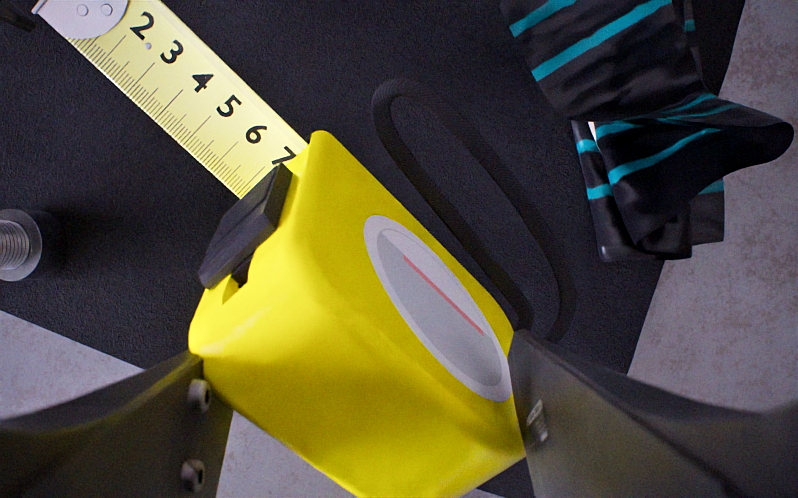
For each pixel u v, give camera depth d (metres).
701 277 0.262
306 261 0.114
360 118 0.261
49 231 0.252
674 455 0.072
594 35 0.236
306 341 0.115
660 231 0.240
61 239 0.260
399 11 0.259
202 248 0.263
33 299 0.267
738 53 0.259
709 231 0.257
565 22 0.235
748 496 0.059
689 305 0.262
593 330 0.259
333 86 0.261
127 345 0.266
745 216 0.261
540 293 0.260
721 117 0.199
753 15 0.259
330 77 0.260
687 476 0.069
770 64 0.259
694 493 0.067
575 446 0.107
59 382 0.271
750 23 0.259
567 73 0.240
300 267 0.113
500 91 0.259
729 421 0.062
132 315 0.265
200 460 0.119
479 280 0.261
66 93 0.264
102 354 0.270
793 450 0.052
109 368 0.270
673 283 0.262
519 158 0.260
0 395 0.272
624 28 0.234
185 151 0.263
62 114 0.264
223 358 0.118
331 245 0.126
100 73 0.263
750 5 0.258
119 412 0.085
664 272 0.262
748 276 0.261
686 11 0.250
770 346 0.262
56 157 0.264
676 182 0.228
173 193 0.262
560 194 0.259
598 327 0.260
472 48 0.259
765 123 0.191
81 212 0.265
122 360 0.266
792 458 0.052
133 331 0.265
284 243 0.118
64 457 0.069
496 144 0.260
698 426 0.068
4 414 0.272
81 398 0.090
